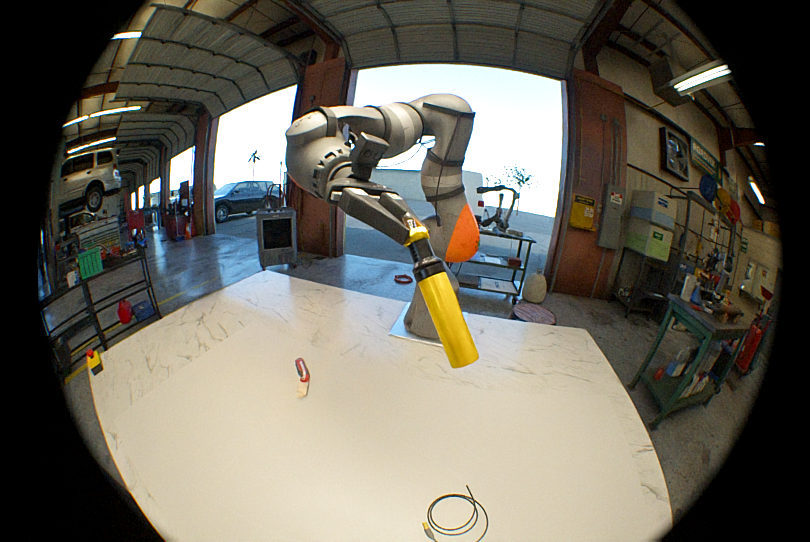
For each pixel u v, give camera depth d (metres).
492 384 0.615
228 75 2.739
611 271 2.929
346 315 0.944
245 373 0.524
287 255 3.240
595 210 2.785
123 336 0.909
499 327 0.941
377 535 0.196
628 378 1.294
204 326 0.664
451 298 0.234
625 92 2.050
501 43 2.171
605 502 0.160
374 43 2.566
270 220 2.922
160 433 0.200
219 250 3.883
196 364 0.476
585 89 2.232
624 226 2.677
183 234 4.782
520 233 2.660
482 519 0.226
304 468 0.311
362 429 0.444
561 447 0.362
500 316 2.500
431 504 0.268
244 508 0.166
